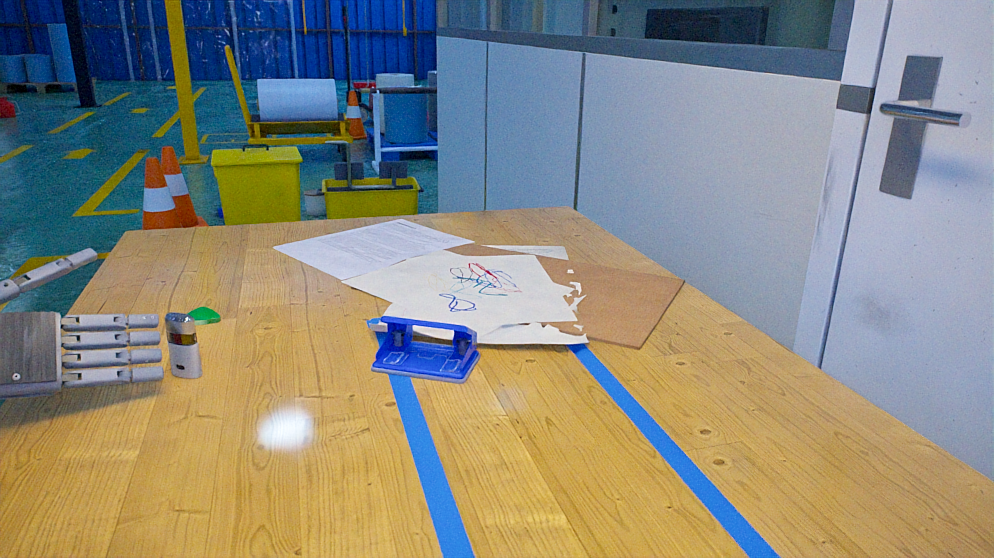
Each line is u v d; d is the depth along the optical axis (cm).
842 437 67.7
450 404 72.0
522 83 221.7
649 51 144.9
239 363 79.6
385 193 372.3
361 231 129.8
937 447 66.4
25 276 70.4
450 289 101.4
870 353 95.2
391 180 402.3
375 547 52.3
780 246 110.9
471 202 295.5
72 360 67.9
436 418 69.4
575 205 188.3
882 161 90.7
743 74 116.3
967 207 79.8
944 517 56.9
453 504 57.1
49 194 449.6
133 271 107.3
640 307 96.7
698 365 81.4
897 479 61.5
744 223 119.2
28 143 622.2
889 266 91.0
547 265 112.6
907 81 85.8
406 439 65.8
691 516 56.3
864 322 95.7
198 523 54.4
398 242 123.9
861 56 92.1
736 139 119.5
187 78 539.9
